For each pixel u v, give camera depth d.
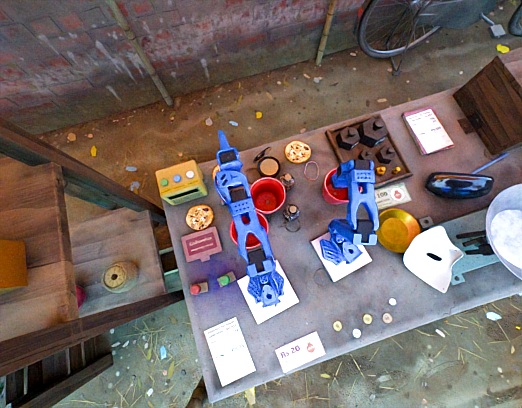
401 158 0.802
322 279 0.723
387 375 1.382
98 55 1.419
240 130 1.802
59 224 0.390
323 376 1.384
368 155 0.794
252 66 1.855
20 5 1.134
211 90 1.900
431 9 1.552
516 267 0.514
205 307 0.707
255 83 1.912
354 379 1.379
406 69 1.928
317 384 1.375
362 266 0.731
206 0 1.327
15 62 1.339
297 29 1.669
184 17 1.371
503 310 1.464
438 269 0.704
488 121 0.796
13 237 0.385
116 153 1.772
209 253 0.730
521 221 0.558
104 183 0.556
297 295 0.712
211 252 0.731
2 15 1.149
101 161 1.757
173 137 1.798
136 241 0.740
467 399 1.353
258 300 0.687
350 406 1.349
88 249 0.736
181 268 0.737
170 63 1.609
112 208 1.130
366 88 1.887
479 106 0.808
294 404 1.351
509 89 0.722
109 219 0.760
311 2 1.526
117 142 1.795
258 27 1.566
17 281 0.353
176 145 1.779
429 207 0.775
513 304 1.473
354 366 1.395
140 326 1.466
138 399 1.370
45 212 0.394
